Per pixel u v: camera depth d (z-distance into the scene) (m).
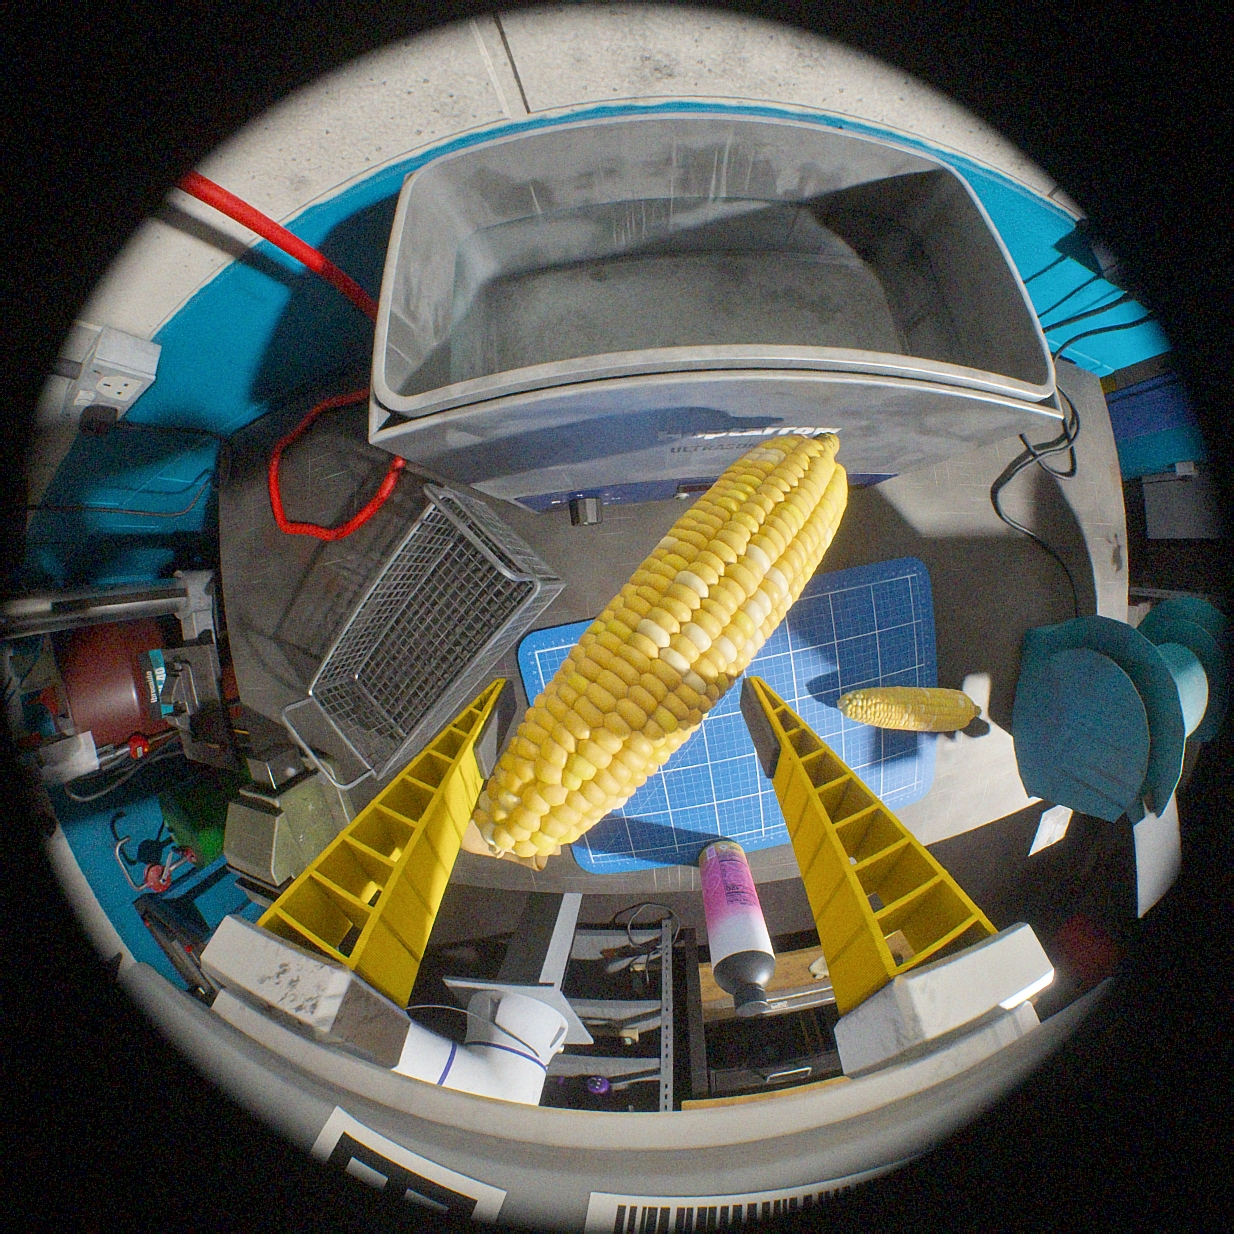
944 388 0.116
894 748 0.386
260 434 0.415
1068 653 0.226
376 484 0.407
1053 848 1.240
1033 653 0.291
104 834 0.695
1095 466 0.311
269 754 0.392
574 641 0.403
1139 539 1.007
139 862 0.833
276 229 0.129
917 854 0.051
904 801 0.392
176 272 0.133
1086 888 1.086
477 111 0.122
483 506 0.384
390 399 0.130
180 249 0.115
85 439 0.230
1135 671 0.156
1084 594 0.338
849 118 0.114
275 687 0.453
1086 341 0.254
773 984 1.226
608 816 0.422
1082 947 0.838
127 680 0.747
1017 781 0.377
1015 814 1.248
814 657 0.384
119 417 0.213
